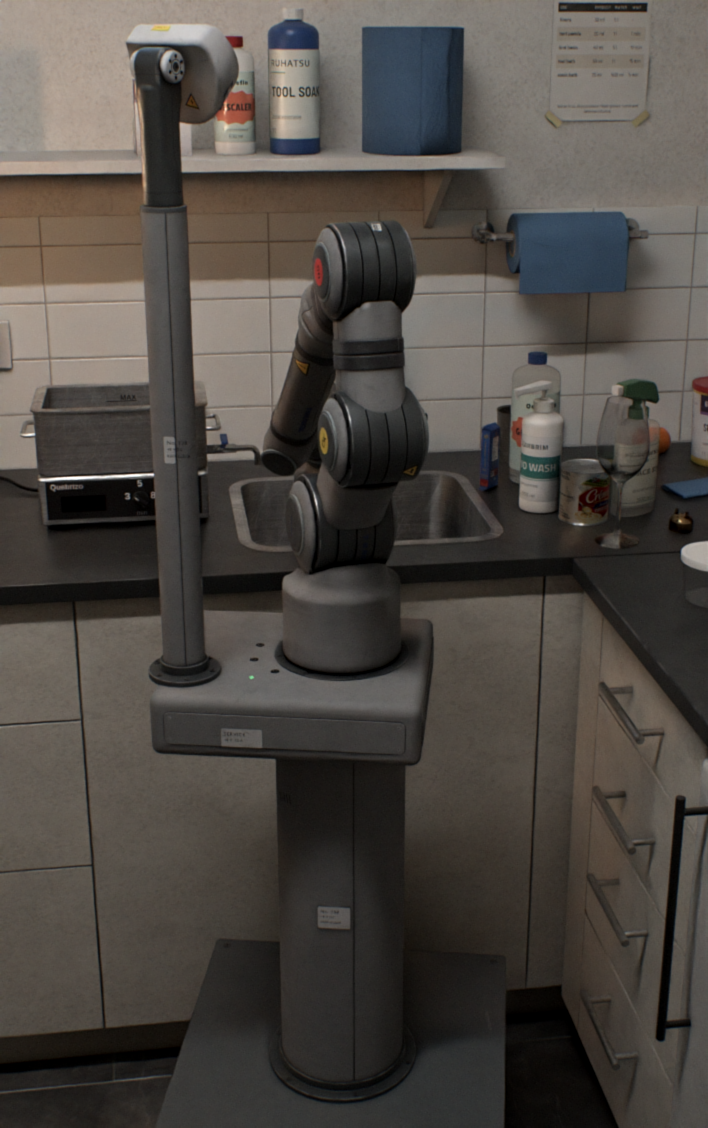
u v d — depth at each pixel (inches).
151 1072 95.55
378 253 60.78
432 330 104.73
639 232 101.28
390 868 73.27
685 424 110.14
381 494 64.85
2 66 94.81
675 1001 74.13
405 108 92.07
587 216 99.75
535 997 101.03
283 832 73.15
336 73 98.07
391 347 61.87
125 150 97.25
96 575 83.29
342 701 67.06
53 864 89.00
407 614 86.85
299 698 67.33
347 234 60.75
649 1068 78.88
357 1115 75.05
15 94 95.51
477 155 93.65
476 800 91.95
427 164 92.52
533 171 102.29
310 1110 75.39
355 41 97.56
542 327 105.88
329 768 70.02
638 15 99.60
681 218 104.67
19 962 90.98
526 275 99.22
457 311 104.53
